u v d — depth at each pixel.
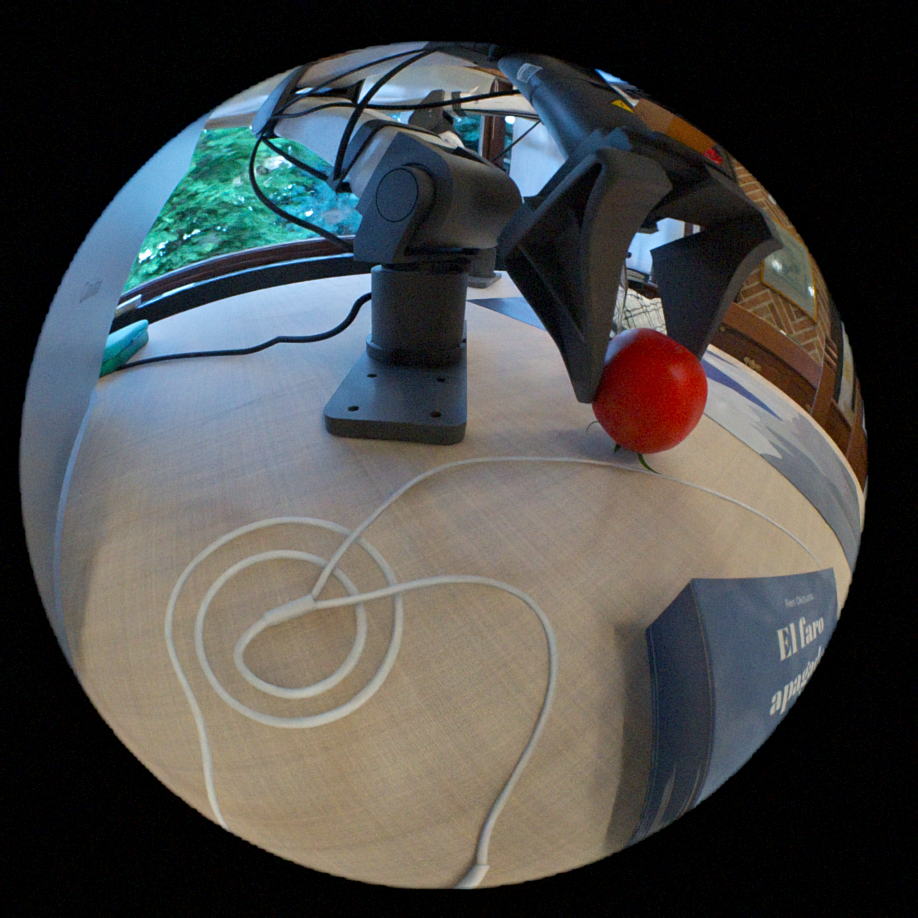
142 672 0.061
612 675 0.082
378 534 0.122
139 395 0.203
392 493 0.139
